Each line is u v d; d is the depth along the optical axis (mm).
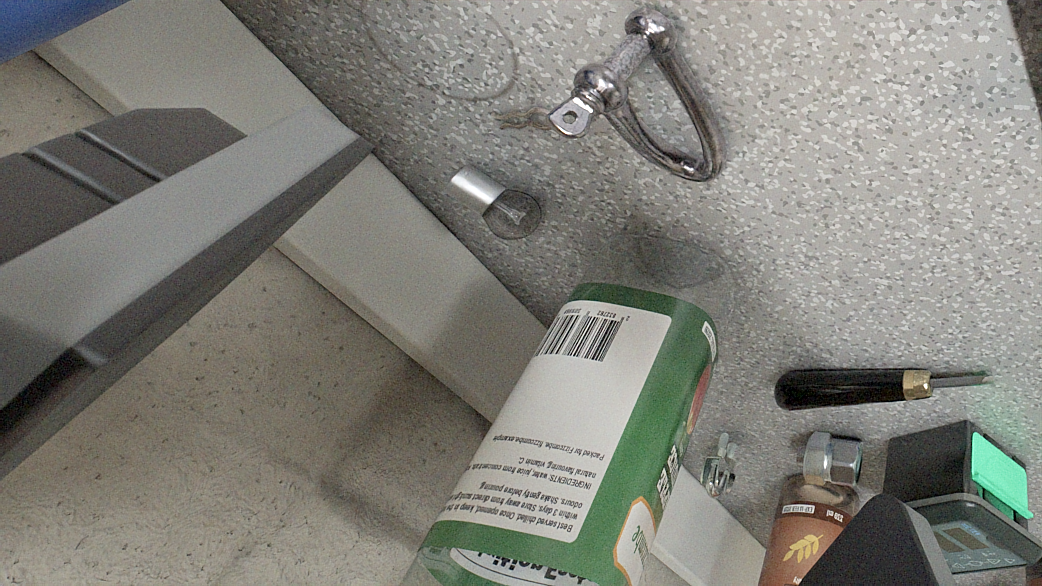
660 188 313
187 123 54
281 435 285
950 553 390
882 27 243
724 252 336
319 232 297
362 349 320
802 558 432
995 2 231
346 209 309
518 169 319
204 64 269
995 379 372
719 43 258
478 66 282
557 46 269
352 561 301
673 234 333
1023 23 234
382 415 323
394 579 316
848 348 373
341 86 300
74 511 227
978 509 359
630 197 320
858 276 333
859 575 86
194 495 256
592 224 337
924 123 268
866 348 371
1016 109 257
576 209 331
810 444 424
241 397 274
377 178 325
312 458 294
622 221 332
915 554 83
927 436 411
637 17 240
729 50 259
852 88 262
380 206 324
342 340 312
